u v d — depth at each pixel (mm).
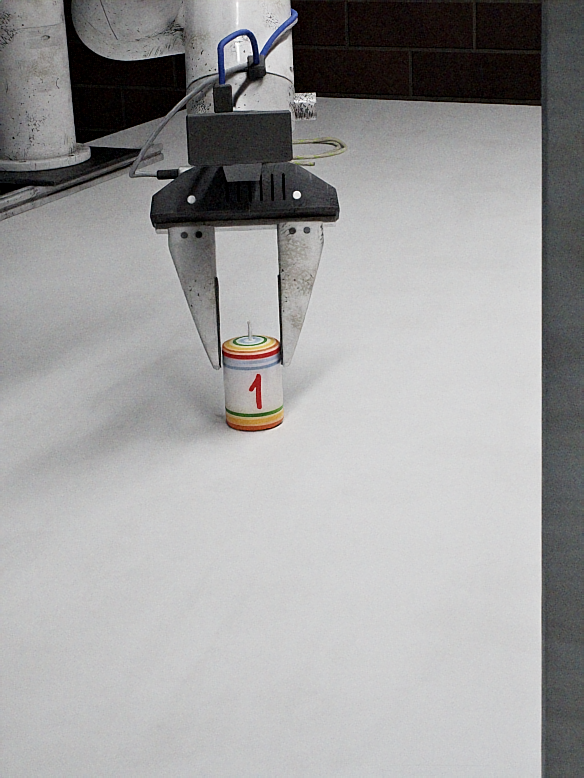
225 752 761
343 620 877
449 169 1915
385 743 762
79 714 799
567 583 318
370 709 791
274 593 911
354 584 917
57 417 1193
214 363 1136
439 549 954
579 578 317
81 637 873
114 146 2141
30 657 855
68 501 1046
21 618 897
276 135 1063
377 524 991
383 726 776
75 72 2932
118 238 1681
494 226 1655
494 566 930
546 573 320
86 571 949
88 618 893
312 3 2685
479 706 788
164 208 1141
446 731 769
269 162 1070
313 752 757
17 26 1847
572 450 309
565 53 286
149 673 834
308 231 1144
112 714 798
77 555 970
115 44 1170
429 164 1946
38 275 1561
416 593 903
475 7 2564
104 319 1416
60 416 1194
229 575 935
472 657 833
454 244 1596
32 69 1864
